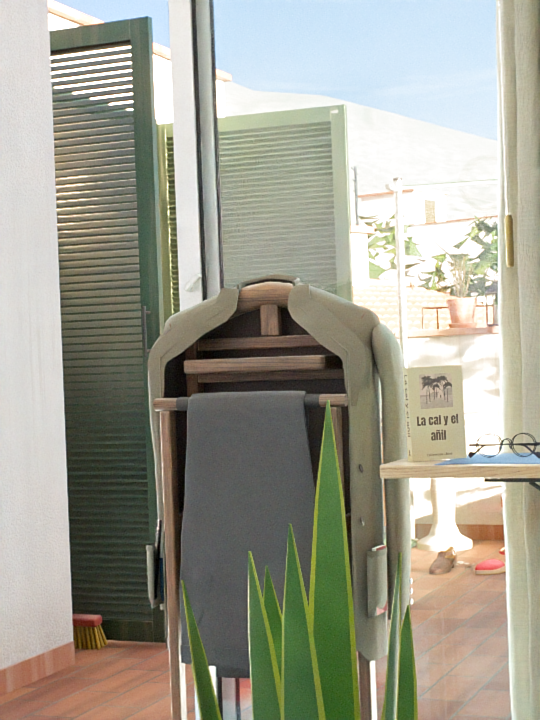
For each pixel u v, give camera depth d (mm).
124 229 4743
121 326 4740
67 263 4838
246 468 2707
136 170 4702
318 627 1250
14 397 4227
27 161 4340
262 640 1185
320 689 1125
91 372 4792
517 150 2687
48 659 4333
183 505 2945
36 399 4341
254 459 2700
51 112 4482
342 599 1244
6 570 4157
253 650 1194
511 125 2737
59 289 4490
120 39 4716
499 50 2726
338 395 2648
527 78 2703
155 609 4706
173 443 2788
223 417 2723
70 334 4825
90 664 4467
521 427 2759
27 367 4300
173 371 2927
